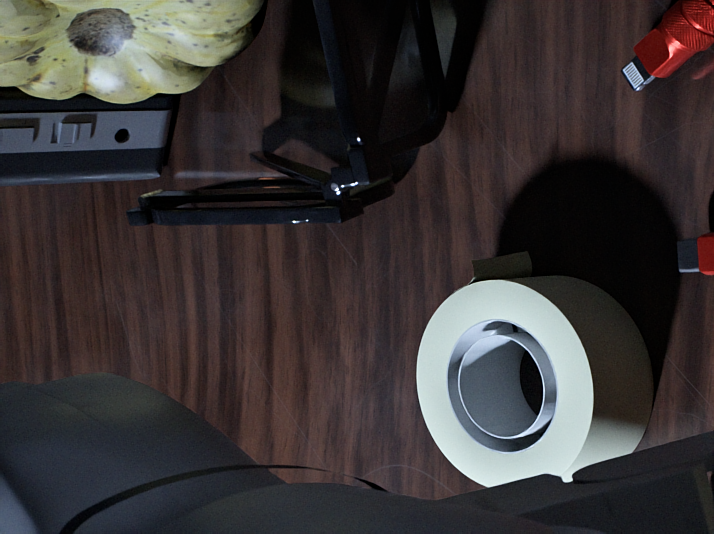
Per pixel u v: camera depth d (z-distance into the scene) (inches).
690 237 14.22
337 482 18.17
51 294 21.80
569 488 9.46
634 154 14.51
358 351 17.57
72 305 21.47
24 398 10.12
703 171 14.01
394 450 17.41
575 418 14.45
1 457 9.10
